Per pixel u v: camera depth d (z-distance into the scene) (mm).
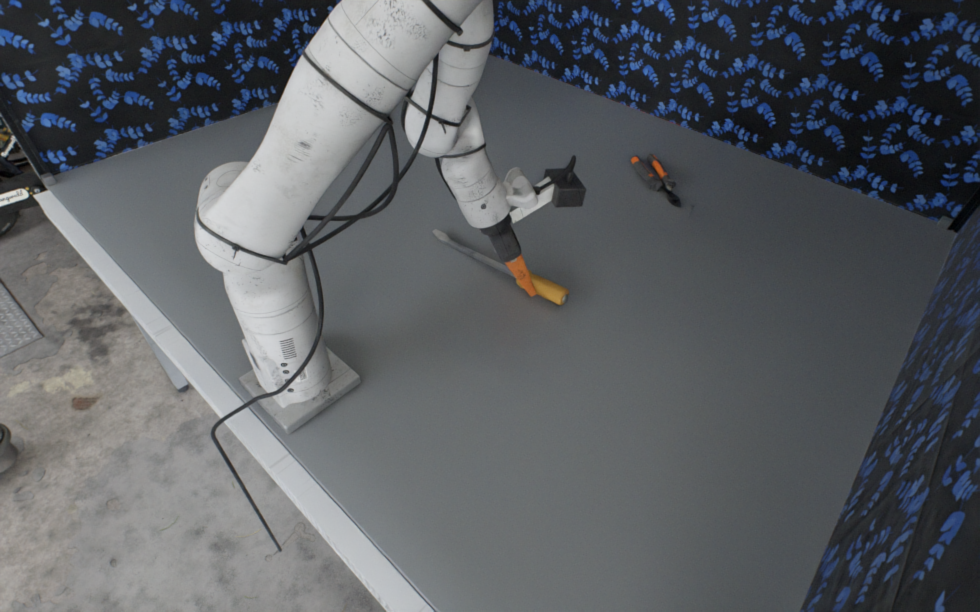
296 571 1287
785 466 725
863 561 508
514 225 1098
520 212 828
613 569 618
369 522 644
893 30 1071
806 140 1277
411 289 944
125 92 1178
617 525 655
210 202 522
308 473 689
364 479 683
